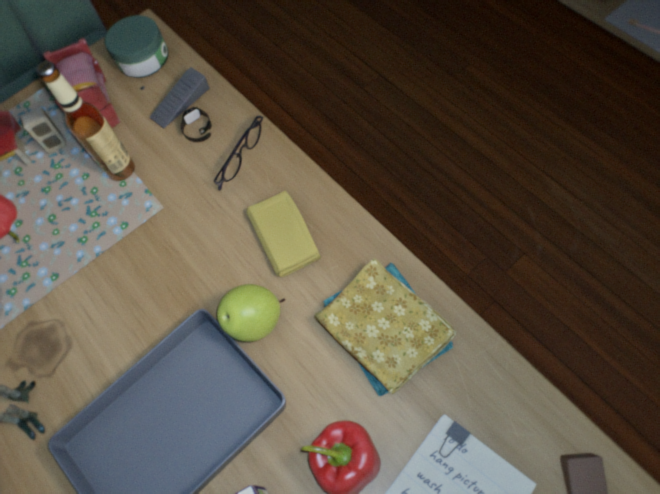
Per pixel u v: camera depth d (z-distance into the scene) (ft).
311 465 2.091
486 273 5.134
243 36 6.747
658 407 4.499
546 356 4.757
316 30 6.671
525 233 5.267
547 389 2.301
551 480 2.153
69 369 2.543
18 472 2.364
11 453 2.402
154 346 2.551
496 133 5.785
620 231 5.183
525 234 5.263
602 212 5.283
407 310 2.392
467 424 2.273
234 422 2.355
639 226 5.185
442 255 5.254
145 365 2.449
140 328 2.596
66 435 2.353
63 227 2.876
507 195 5.460
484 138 5.773
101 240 2.819
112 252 2.787
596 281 4.997
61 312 2.672
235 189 2.877
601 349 4.736
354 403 2.354
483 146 5.732
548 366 4.720
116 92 3.252
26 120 2.888
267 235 2.662
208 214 2.828
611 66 6.016
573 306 4.921
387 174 5.699
